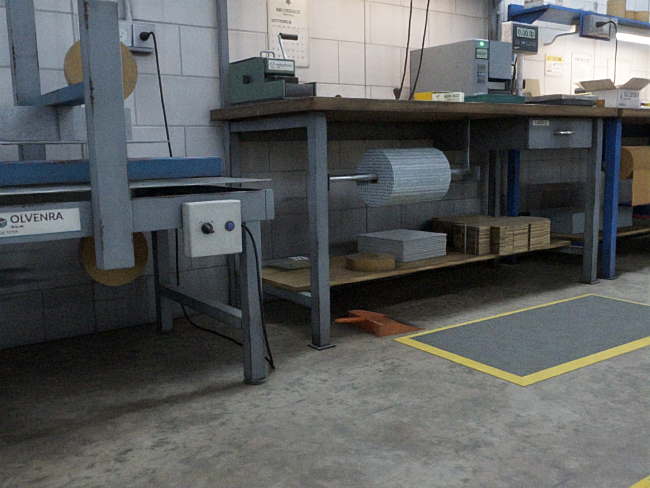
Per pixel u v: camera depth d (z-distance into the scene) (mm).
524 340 2332
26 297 2398
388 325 2451
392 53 3302
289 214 3041
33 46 2205
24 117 1825
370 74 3233
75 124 1908
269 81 2433
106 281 2029
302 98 2165
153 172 1931
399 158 2439
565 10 3583
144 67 2562
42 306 2435
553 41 3951
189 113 2694
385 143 3340
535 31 3387
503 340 2339
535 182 4109
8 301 2363
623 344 2263
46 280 2433
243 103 2549
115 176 1589
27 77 2205
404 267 2760
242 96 2549
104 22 1534
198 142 2732
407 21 3337
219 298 2872
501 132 3017
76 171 1801
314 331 2324
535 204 4134
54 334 2472
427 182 2503
